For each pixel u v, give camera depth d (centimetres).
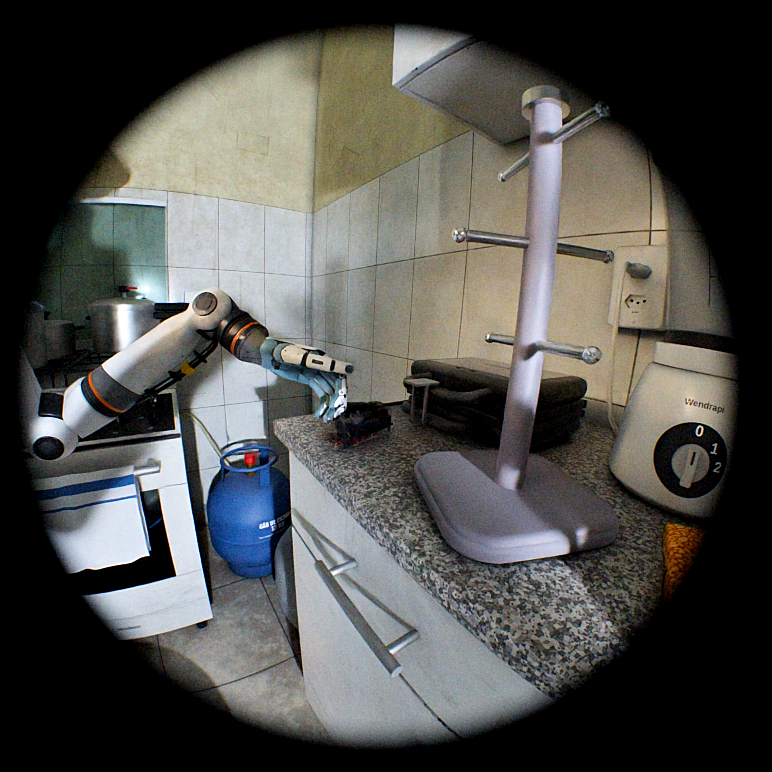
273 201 136.1
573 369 58.8
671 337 28.4
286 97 127.3
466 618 18.7
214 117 113.7
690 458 22.3
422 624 26.3
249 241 134.3
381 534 26.1
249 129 122.7
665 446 26.4
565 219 56.5
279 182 135.5
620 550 22.5
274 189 135.1
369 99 102.3
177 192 114.0
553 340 61.6
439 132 79.0
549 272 23.9
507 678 18.8
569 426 44.8
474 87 45.5
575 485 28.7
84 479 60.9
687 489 24.5
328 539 41.7
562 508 25.0
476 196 72.5
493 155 67.1
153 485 75.3
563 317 59.4
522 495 27.0
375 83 98.5
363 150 108.4
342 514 37.3
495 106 50.1
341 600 30.0
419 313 93.0
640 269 41.2
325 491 40.8
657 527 24.9
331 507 39.8
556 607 17.8
